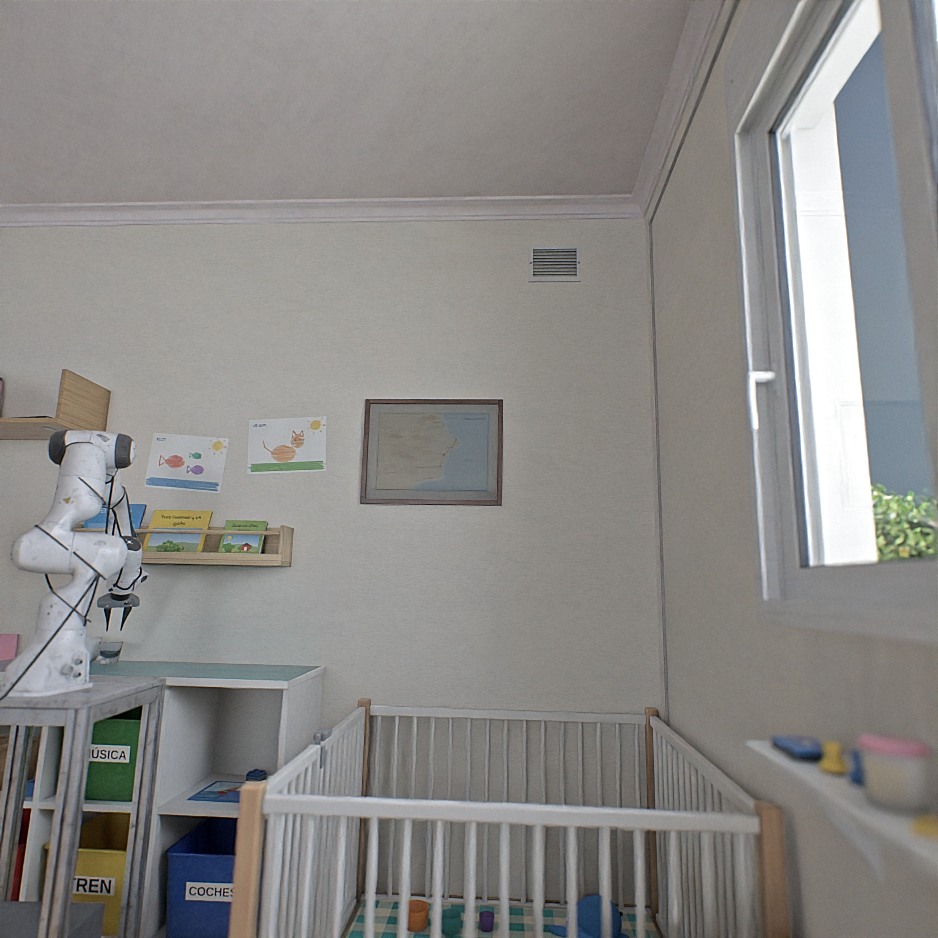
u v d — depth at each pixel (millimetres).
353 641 2241
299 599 2279
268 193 2477
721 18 1590
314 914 1580
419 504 2308
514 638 2211
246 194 2486
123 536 2016
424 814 1184
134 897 1655
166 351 2488
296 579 2293
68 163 2324
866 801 745
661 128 2058
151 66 1879
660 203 2221
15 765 1710
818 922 1054
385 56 1826
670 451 2049
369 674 2217
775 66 1315
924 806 707
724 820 1153
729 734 1482
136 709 2190
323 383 2426
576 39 1756
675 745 1761
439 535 2293
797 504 1254
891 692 860
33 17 1724
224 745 2174
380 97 1979
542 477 2310
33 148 2247
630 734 2132
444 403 2368
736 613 1445
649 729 2076
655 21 1696
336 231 2542
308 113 2053
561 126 2086
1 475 2432
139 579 2082
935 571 837
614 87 1920
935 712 772
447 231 2514
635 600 2212
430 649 2221
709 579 1640
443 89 1942
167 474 2393
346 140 2173
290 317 2484
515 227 2501
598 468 2305
